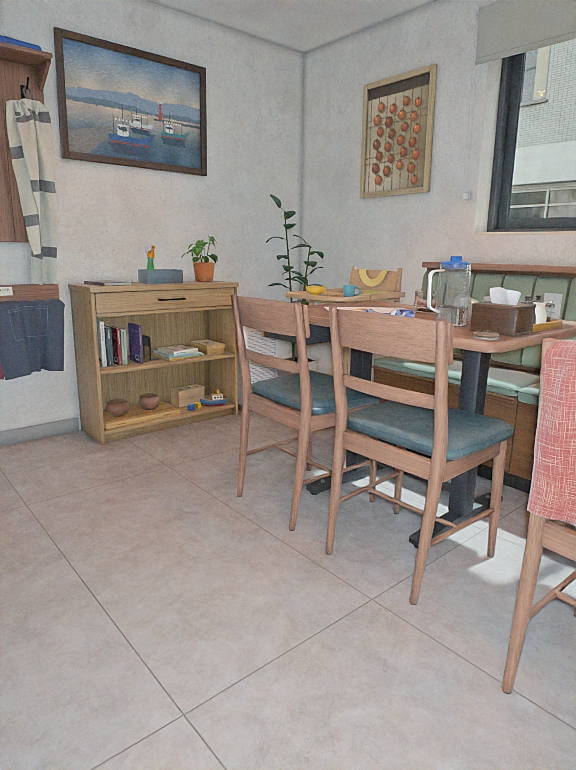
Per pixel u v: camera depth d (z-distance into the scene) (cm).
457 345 139.7
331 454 252.1
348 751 100.3
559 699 112.6
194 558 164.4
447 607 142.9
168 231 291.0
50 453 247.1
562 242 226.9
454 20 248.7
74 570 156.7
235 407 308.4
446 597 147.1
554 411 95.6
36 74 232.1
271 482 220.2
